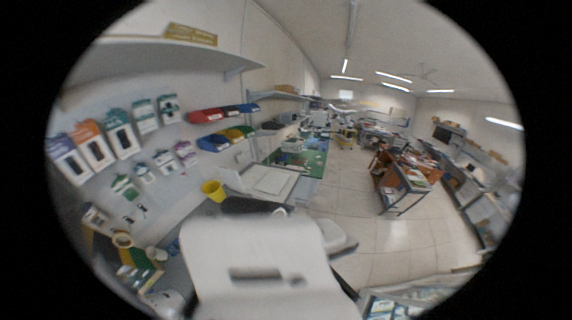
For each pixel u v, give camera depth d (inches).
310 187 46.53
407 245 19.26
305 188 48.05
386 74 63.88
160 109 10.07
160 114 10.67
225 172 23.48
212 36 5.70
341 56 53.89
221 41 10.99
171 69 7.98
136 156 8.40
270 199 24.24
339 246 3.16
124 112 4.30
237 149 33.27
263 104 38.70
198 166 21.80
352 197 58.88
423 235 18.89
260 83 32.46
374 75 79.89
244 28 11.03
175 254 7.79
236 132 25.20
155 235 8.90
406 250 16.90
